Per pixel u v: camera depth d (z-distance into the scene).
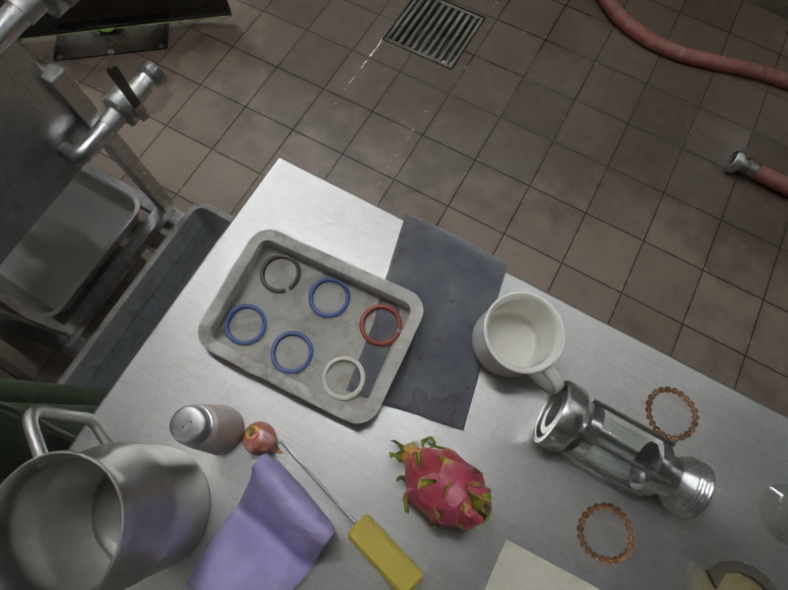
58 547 0.481
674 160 1.720
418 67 1.851
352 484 0.570
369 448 0.583
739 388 1.467
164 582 0.538
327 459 0.579
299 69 1.850
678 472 0.518
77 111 1.011
